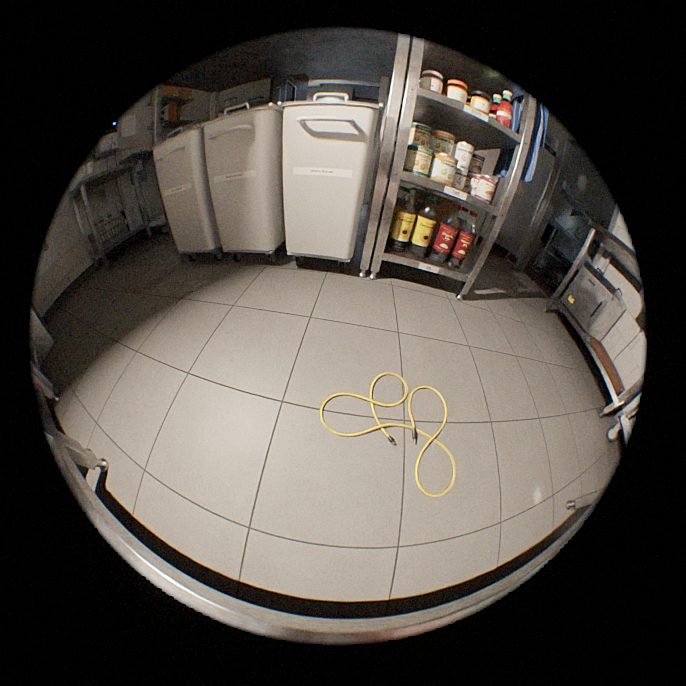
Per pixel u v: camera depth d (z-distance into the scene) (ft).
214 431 1.131
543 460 0.981
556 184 2.541
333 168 1.518
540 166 2.543
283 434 1.217
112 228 2.451
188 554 0.443
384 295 2.475
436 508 0.886
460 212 5.256
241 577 0.447
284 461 1.087
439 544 0.683
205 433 1.103
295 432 1.239
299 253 2.407
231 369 1.509
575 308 2.258
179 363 1.450
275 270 2.660
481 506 0.836
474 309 2.593
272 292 2.287
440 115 1.094
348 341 1.869
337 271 2.777
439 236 2.199
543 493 0.734
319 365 1.650
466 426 1.331
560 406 1.410
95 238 1.928
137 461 0.762
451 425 1.342
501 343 2.125
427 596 0.370
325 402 1.406
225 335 1.752
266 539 0.696
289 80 2.660
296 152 1.391
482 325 2.336
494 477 0.987
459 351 1.931
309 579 0.528
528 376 1.753
